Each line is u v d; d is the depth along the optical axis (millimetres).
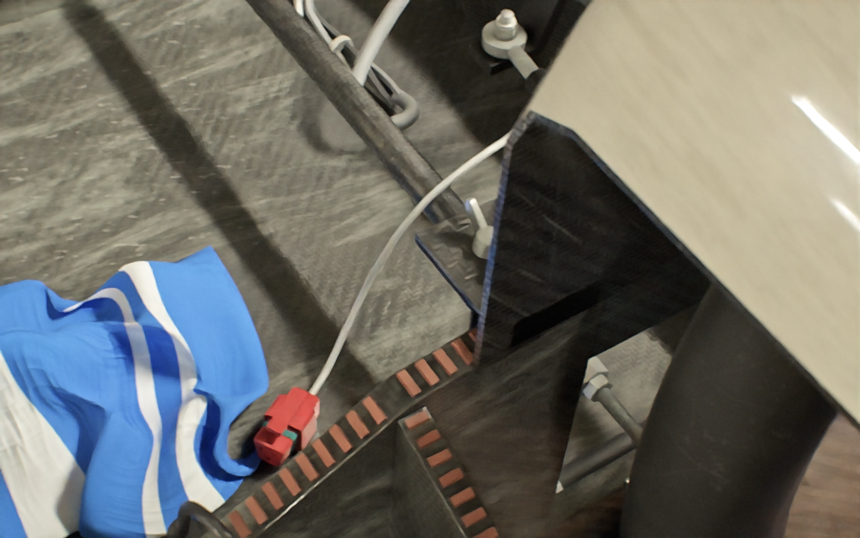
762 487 363
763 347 333
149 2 778
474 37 778
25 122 712
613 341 455
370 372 627
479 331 391
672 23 288
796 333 270
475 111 740
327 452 408
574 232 379
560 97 312
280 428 580
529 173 346
